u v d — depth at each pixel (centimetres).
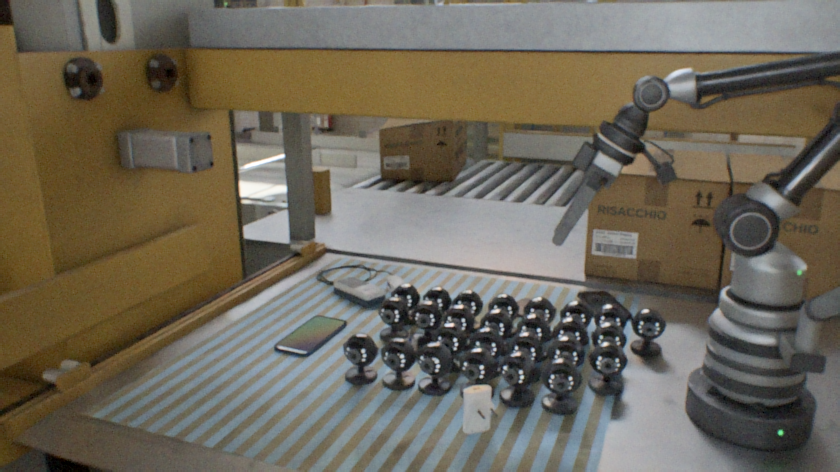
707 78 89.9
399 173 268.7
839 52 85.9
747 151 267.2
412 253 178.6
